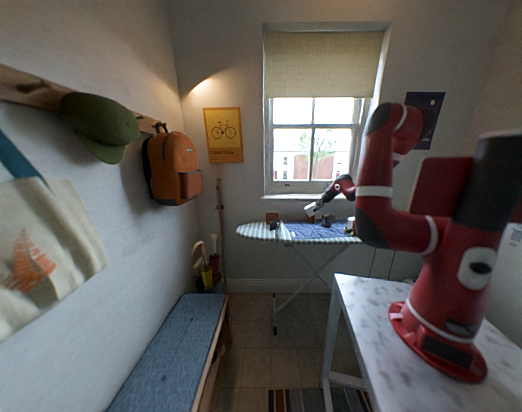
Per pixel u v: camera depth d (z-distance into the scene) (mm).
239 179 1259
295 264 1497
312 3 949
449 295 378
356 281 662
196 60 1031
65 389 476
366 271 1521
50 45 445
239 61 1032
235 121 1134
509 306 953
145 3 790
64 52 476
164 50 933
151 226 826
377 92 1110
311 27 1016
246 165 1227
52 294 377
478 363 387
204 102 1101
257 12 961
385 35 1022
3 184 331
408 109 476
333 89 1113
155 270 854
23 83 384
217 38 997
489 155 309
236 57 1026
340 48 1044
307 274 1531
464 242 351
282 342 1142
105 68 595
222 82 1067
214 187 1278
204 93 1085
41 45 427
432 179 374
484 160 316
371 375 373
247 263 1493
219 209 1299
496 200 309
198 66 1040
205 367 674
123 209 667
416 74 1054
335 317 737
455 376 366
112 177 621
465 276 354
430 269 423
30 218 364
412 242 424
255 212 1342
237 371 986
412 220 433
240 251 1455
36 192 370
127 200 686
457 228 361
